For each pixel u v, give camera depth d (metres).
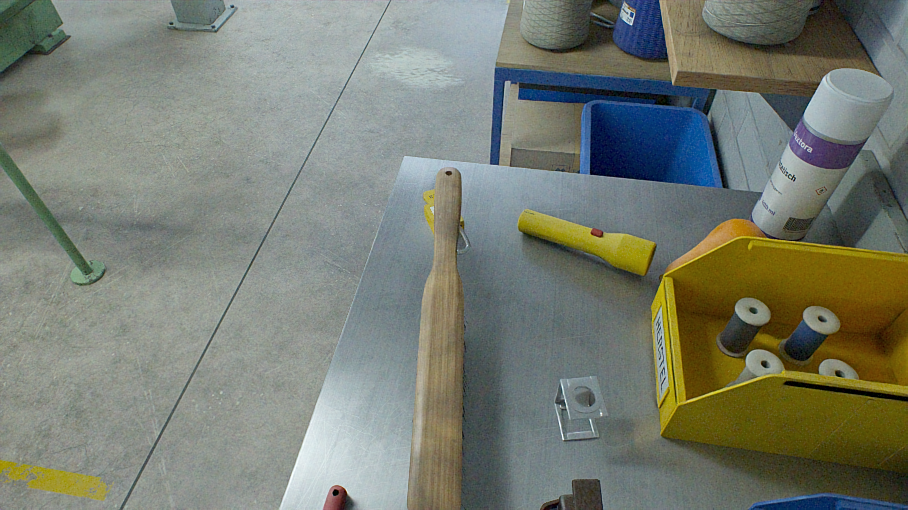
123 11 3.020
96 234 1.939
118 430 1.474
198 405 1.520
